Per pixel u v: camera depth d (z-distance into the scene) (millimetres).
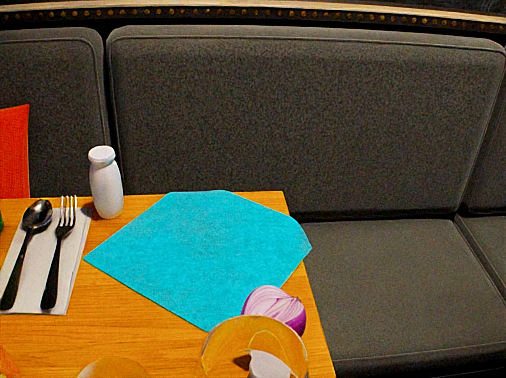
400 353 855
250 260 612
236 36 869
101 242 628
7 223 647
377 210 1137
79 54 849
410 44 906
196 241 637
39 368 459
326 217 1144
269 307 494
